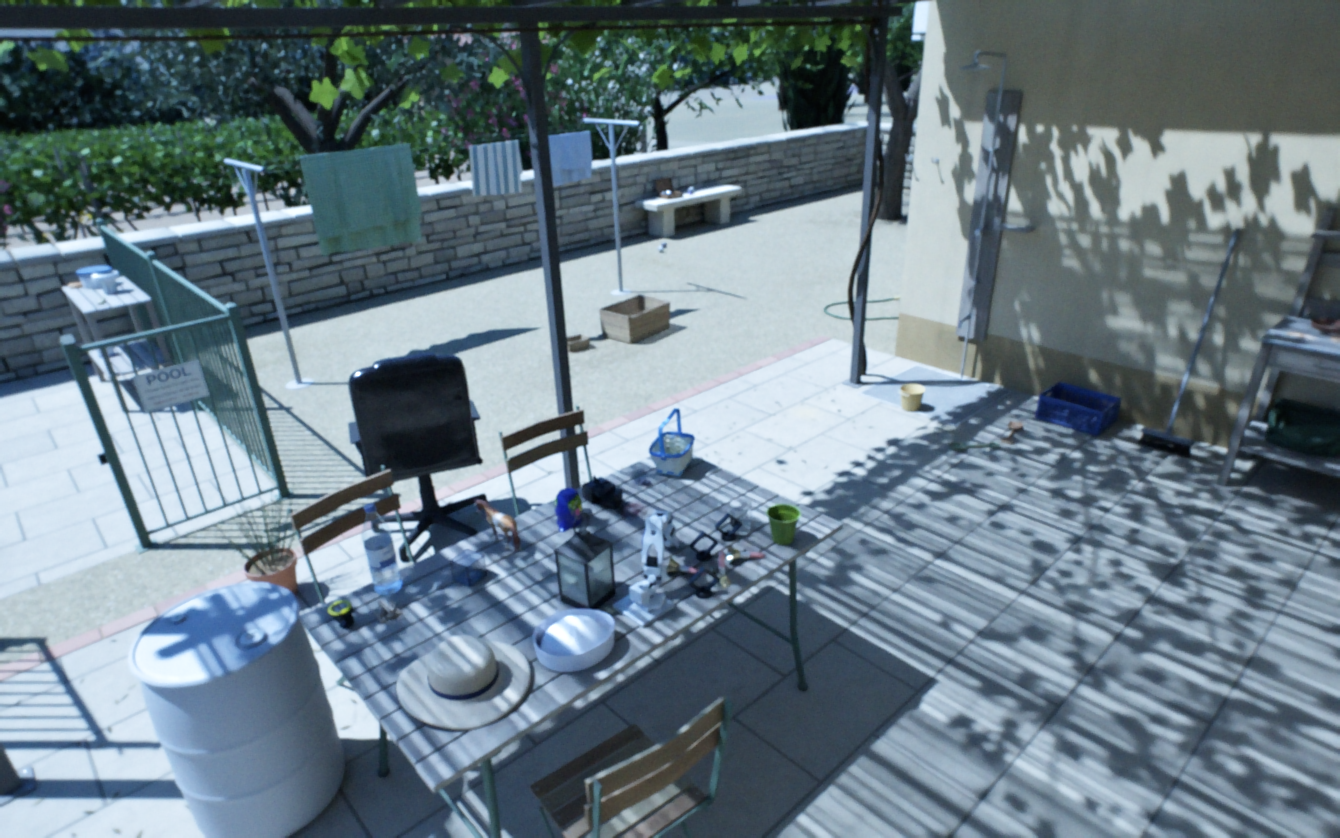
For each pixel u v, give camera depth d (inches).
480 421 213.85
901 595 141.43
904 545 155.16
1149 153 177.63
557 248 143.15
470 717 80.52
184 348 215.49
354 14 108.88
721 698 76.48
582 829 81.65
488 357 257.60
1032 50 188.61
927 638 131.18
